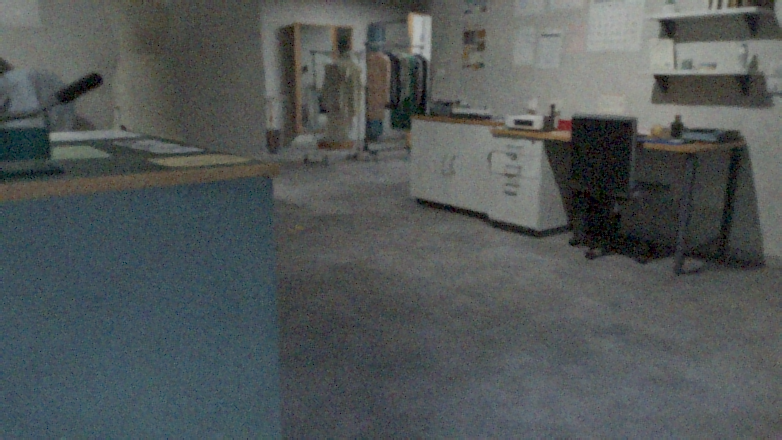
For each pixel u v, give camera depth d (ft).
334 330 8.772
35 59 12.625
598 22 14.377
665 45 12.971
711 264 12.260
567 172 14.301
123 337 3.744
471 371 7.585
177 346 3.978
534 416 6.580
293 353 8.017
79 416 3.664
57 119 11.972
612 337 8.660
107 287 3.628
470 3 17.313
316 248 13.036
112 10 12.118
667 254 12.941
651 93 13.617
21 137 3.512
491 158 14.689
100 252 3.566
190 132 14.960
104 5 12.240
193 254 3.931
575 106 15.167
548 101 15.766
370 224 15.284
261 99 15.974
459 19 17.778
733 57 12.210
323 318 9.209
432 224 15.373
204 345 4.099
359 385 7.198
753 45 11.902
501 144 14.388
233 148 15.747
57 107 11.972
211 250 4.005
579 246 13.482
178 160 4.207
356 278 11.093
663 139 11.877
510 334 8.716
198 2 14.504
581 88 14.968
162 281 3.834
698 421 6.526
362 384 7.223
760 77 11.882
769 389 7.235
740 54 11.696
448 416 6.557
